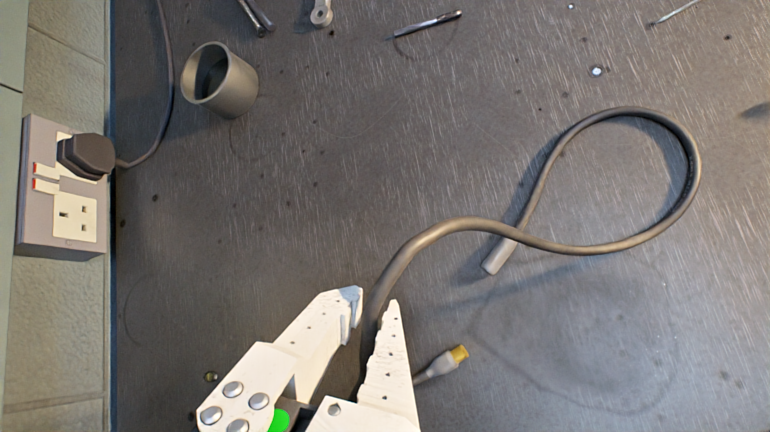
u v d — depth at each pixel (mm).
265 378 148
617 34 367
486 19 419
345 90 469
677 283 316
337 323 190
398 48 452
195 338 484
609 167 350
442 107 419
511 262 365
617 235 338
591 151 357
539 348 344
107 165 523
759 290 297
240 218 492
